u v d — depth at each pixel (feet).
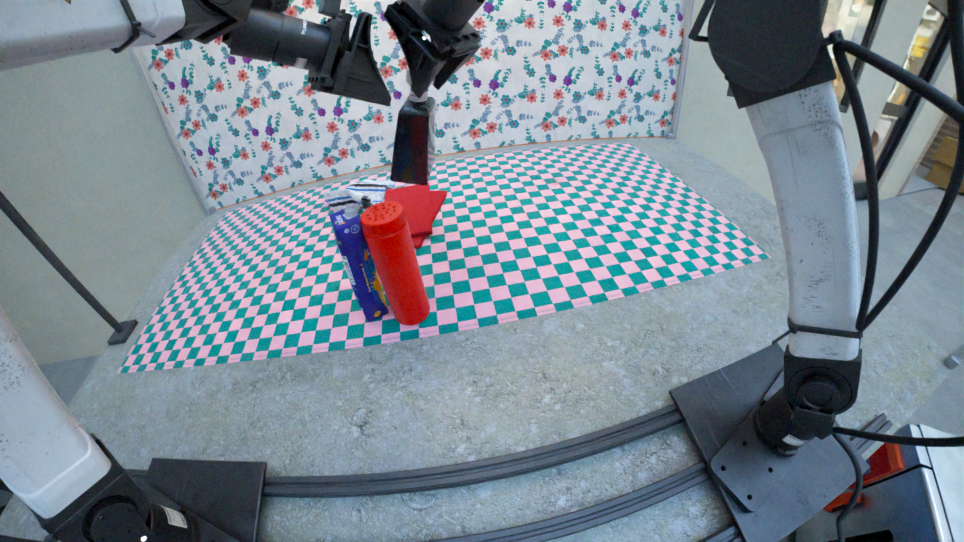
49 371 4.020
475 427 1.099
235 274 1.871
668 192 2.285
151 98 1.843
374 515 0.849
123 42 0.428
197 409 1.103
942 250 5.183
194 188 2.505
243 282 1.798
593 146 3.025
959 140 0.233
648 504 0.770
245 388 1.212
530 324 1.448
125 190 2.950
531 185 2.429
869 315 0.430
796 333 0.602
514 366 1.289
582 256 1.771
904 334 1.046
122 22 0.384
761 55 0.397
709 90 4.042
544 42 2.483
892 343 1.029
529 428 1.082
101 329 4.134
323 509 0.849
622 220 2.017
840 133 0.390
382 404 1.179
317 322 1.516
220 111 2.197
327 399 1.191
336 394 1.210
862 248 5.612
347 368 1.310
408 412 1.152
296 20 0.841
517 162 2.775
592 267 1.699
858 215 6.815
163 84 1.856
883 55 3.822
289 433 1.063
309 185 2.853
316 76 1.004
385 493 0.890
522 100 2.817
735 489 0.703
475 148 3.049
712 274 1.587
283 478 0.866
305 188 2.811
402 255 1.233
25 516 0.554
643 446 0.975
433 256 1.855
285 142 2.573
